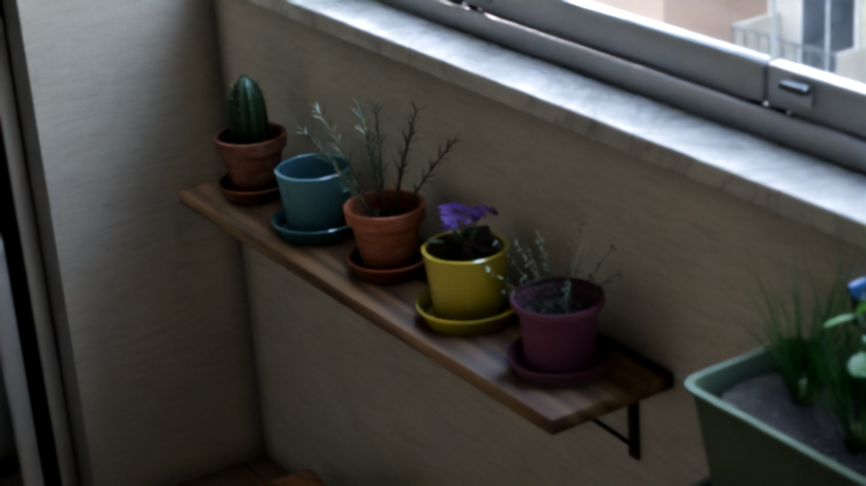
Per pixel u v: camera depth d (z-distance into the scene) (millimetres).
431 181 2580
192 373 3238
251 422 3342
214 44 3066
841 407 1715
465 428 2693
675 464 2254
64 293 3047
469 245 2349
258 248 2686
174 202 3114
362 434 3002
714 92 2111
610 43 2266
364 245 2495
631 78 2227
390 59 2586
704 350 2140
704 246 2086
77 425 3183
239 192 2799
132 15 2966
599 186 2232
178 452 3272
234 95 2777
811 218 1872
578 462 2448
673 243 2135
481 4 2492
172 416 3241
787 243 1961
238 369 3291
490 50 2434
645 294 2211
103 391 3146
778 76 2019
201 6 3031
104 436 3174
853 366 1641
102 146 3006
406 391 2824
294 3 2728
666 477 2279
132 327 3141
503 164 2405
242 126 2783
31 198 3041
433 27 2554
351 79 2701
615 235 2231
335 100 2763
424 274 2523
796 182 1918
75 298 3062
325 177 2614
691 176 2023
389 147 2658
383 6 2675
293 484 2899
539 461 2535
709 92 2112
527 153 2349
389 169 2676
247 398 3321
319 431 3146
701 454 2201
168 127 3064
